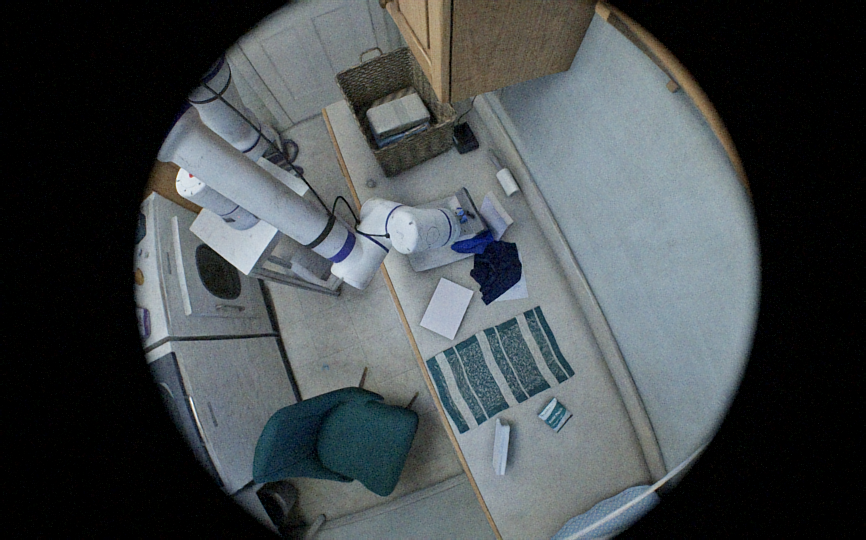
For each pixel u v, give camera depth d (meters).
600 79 0.525
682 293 0.551
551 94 0.696
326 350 1.838
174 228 1.163
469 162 1.106
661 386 0.724
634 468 0.890
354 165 1.099
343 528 1.494
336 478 1.249
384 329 1.868
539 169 0.924
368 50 0.935
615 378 0.935
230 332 1.349
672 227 0.517
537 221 1.055
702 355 0.543
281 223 0.524
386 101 1.154
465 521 1.236
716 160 0.370
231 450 1.011
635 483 0.878
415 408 1.775
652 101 0.438
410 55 1.017
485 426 0.922
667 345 0.651
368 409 1.324
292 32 1.456
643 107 0.463
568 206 0.853
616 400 0.939
